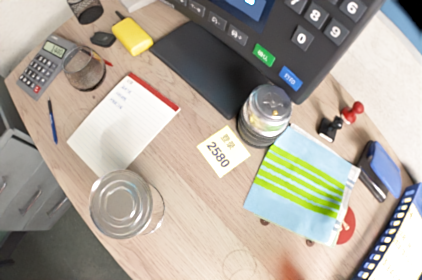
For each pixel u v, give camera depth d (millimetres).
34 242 1221
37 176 779
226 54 493
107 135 485
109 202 359
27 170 704
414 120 354
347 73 455
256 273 451
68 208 1240
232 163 478
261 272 451
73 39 536
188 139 487
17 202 770
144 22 534
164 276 454
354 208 461
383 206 459
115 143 482
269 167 473
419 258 426
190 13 410
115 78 511
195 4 376
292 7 249
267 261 453
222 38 408
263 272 451
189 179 477
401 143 436
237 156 480
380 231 452
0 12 445
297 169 471
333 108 492
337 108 491
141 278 455
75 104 506
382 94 401
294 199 463
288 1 246
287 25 284
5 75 695
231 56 492
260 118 373
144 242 464
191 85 489
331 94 496
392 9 238
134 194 360
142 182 361
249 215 466
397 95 361
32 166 714
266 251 456
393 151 475
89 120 491
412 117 356
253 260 455
